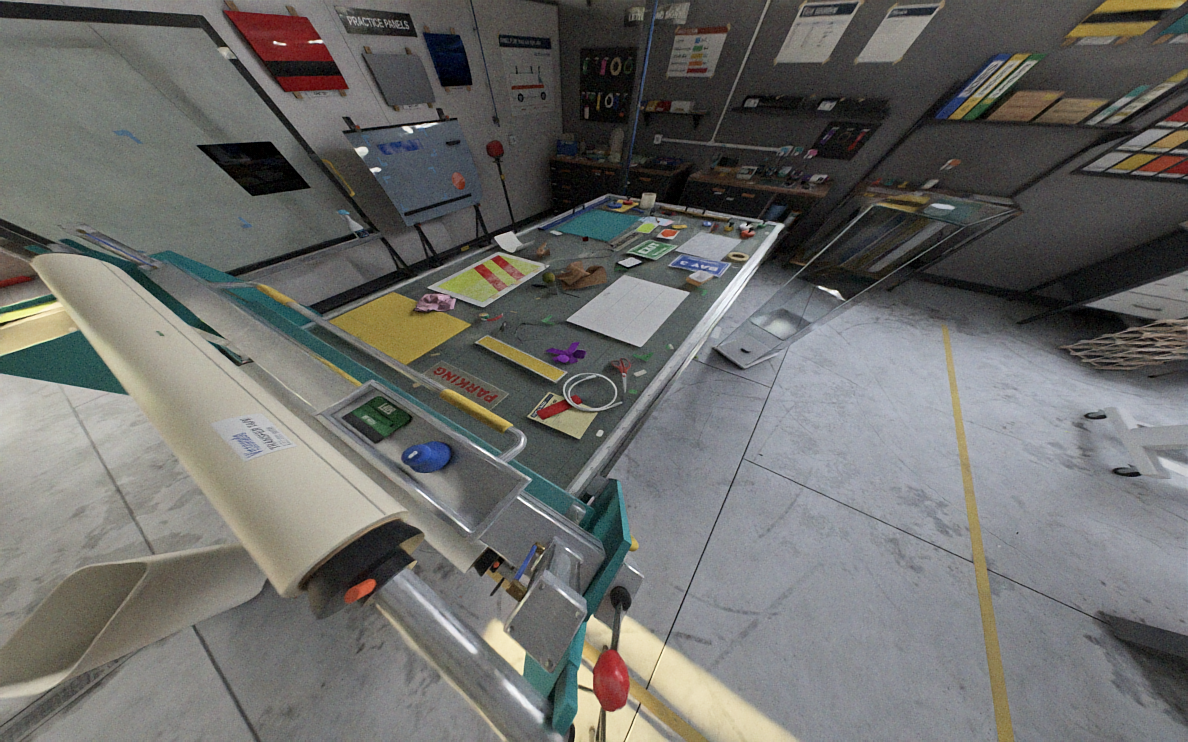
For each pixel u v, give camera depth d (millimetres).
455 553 580
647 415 898
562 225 1773
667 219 1836
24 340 1141
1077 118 1611
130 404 1792
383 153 1865
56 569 1203
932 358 2060
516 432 467
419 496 321
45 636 793
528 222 3821
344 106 1816
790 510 1358
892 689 968
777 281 2798
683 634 1062
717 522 1323
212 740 897
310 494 241
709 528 1305
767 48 2062
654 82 2535
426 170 2125
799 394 1836
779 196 2783
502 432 471
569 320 1104
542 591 184
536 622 174
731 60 2198
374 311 1149
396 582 220
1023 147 1885
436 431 398
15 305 1292
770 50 2063
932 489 1424
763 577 1180
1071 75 1610
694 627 1075
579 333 1071
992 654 1024
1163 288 1791
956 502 1381
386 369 946
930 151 2093
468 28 2054
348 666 1007
